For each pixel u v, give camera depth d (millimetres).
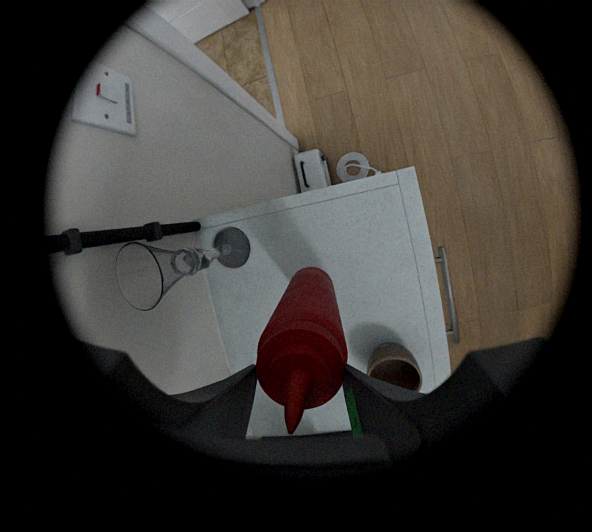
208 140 456
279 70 1177
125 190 263
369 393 81
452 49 987
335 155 1129
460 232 1016
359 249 310
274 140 858
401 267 299
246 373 104
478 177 990
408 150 1054
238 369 359
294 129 1170
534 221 938
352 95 1101
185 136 391
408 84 1041
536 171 928
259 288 345
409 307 298
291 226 330
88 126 224
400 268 300
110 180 245
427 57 1015
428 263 292
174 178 349
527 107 922
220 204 454
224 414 73
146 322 252
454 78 993
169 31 361
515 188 954
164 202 321
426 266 292
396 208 298
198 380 300
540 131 913
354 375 102
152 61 334
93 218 219
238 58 1227
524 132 933
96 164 231
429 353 294
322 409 330
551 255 920
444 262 364
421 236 293
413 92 1038
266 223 339
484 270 996
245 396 100
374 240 306
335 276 319
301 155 987
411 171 293
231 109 577
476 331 1008
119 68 270
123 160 266
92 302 198
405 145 1056
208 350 335
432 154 1032
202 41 1278
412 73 1035
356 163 1108
